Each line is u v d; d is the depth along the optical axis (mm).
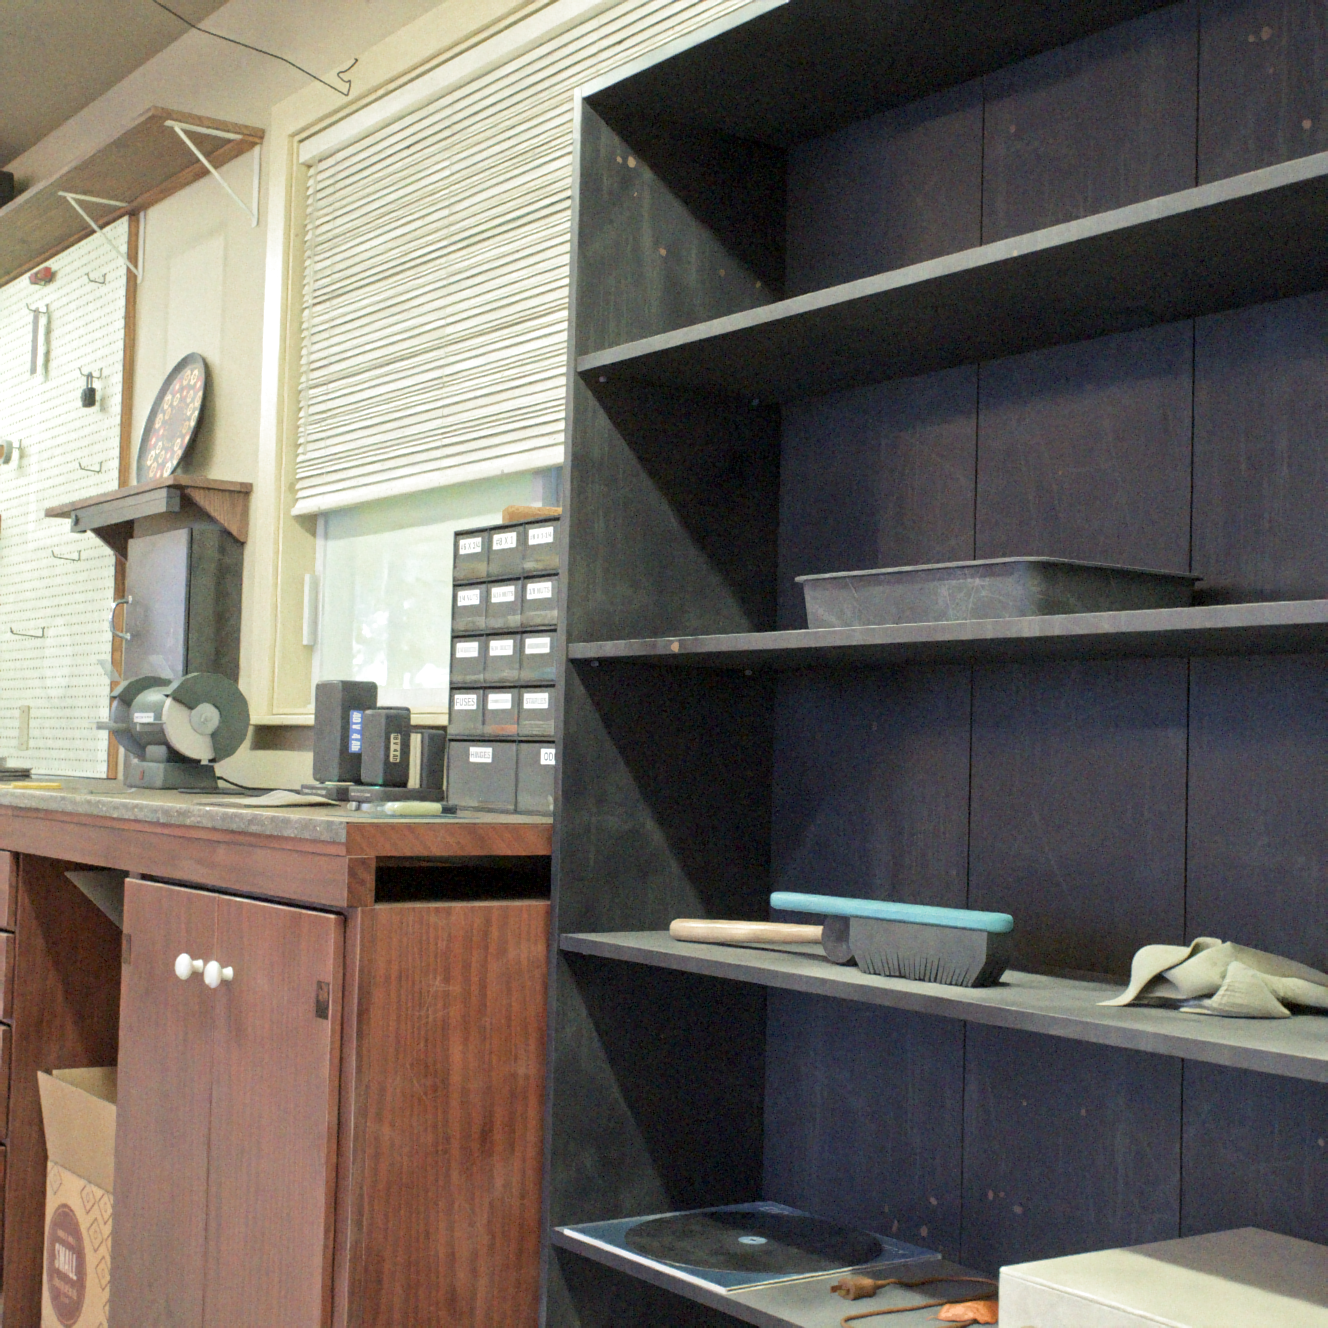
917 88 2432
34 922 3428
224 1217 2607
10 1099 3404
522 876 3070
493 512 3497
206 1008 2688
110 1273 2932
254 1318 2516
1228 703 2041
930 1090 2373
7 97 5084
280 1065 2489
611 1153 2496
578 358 2488
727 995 2601
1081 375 2229
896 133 2505
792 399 2637
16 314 5460
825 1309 2112
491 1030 2470
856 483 2536
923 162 2461
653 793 2543
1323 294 1970
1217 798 2047
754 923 2315
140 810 2908
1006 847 2289
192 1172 2700
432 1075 2423
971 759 2343
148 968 2866
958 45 2284
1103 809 2172
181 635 4112
